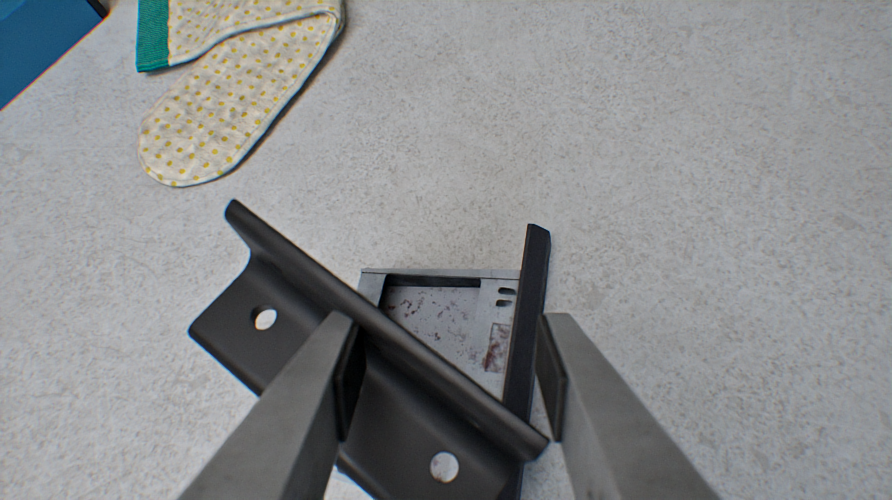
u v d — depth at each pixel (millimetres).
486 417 128
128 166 364
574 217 321
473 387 129
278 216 338
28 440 291
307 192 344
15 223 352
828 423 263
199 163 346
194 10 403
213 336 168
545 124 351
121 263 333
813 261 298
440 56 383
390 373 161
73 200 356
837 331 281
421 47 388
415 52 386
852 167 320
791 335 282
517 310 257
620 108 352
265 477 85
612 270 305
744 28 372
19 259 340
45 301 326
